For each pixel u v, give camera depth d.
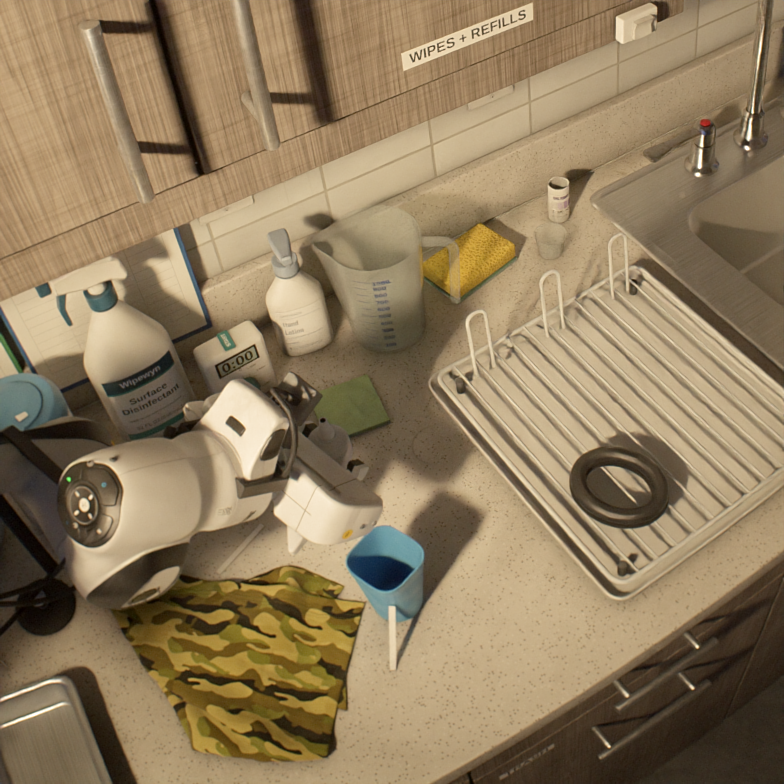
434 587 0.931
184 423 0.808
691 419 1.078
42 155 0.620
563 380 1.139
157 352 1.042
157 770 0.763
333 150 0.760
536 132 1.373
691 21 1.448
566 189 1.336
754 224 1.483
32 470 0.747
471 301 1.257
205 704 0.798
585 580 0.927
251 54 0.625
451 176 1.307
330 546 0.975
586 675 0.840
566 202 1.349
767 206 1.482
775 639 1.299
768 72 1.590
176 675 0.826
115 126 0.595
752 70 1.403
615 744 1.005
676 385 1.119
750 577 0.917
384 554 0.910
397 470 1.053
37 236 0.645
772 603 1.168
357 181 1.236
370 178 1.246
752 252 1.515
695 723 1.336
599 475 1.027
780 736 1.501
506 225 1.369
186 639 0.860
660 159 1.352
